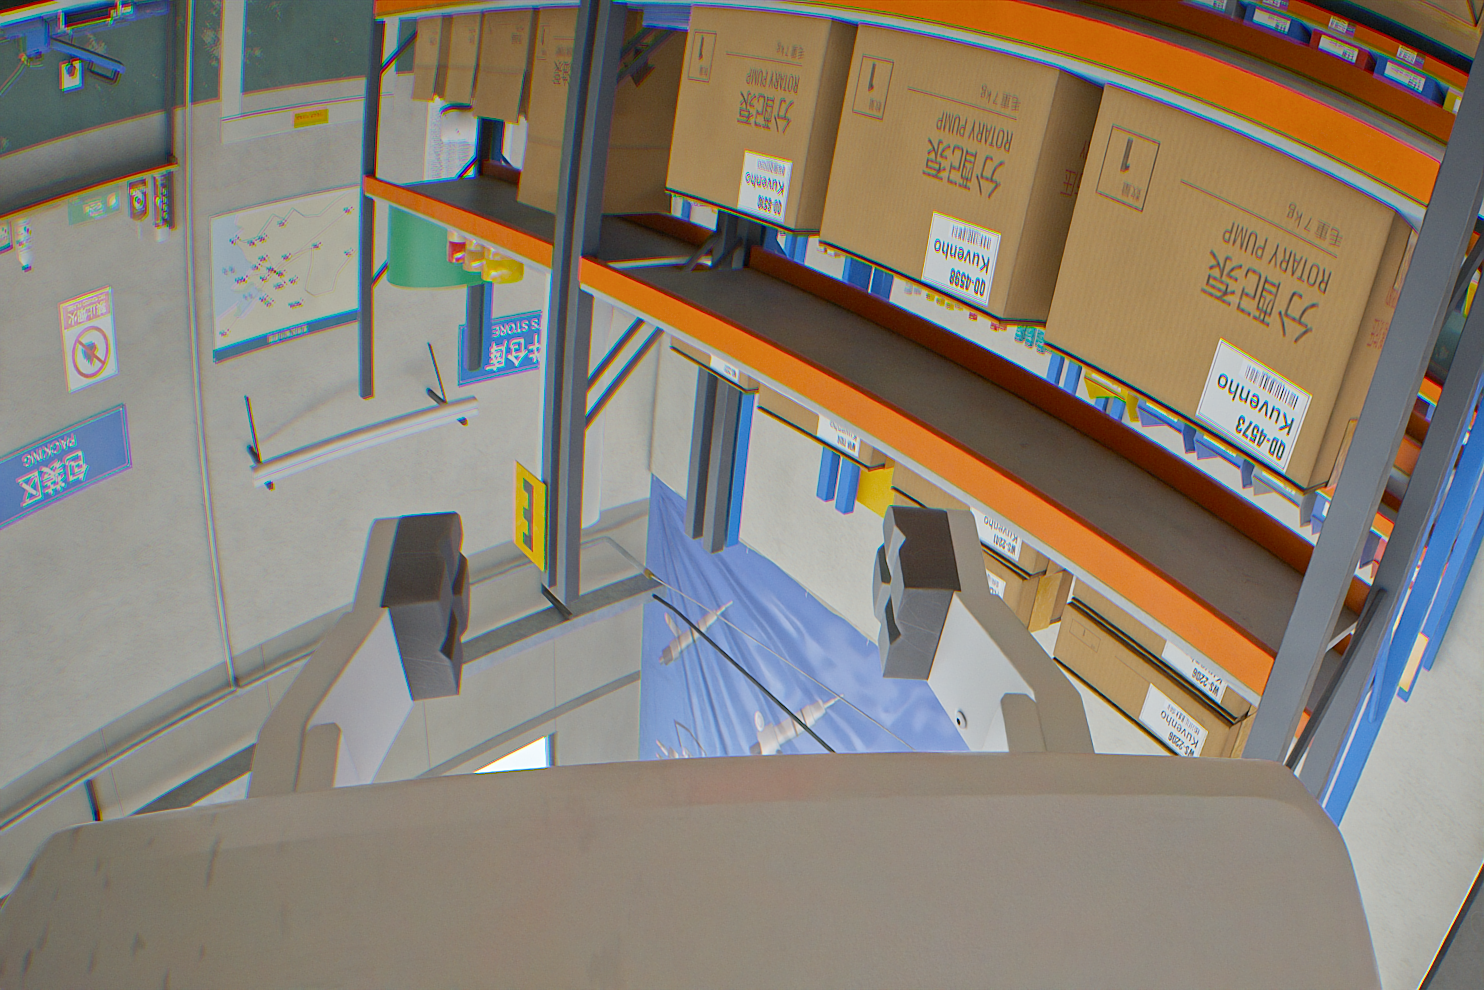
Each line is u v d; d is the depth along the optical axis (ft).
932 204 3.147
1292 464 2.810
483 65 4.829
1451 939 11.142
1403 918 11.348
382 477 12.099
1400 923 11.396
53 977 0.206
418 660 0.372
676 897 0.315
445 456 13.019
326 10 7.215
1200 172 2.565
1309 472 2.790
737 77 3.390
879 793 0.359
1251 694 3.106
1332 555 2.750
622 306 4.315
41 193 4.949
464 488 13.680
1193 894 0.395
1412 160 2.128
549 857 0.302
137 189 5.862
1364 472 2.590
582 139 4.142
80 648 8.203
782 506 15.352
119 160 5.746
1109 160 2.701
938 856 0.358
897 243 3.302
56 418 6.528
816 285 5.200
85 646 8.275
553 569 5.639
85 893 0.221
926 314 12.325
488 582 14.787
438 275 6.104
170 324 7.581
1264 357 2.718
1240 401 2.815
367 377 7.015
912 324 4.920
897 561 0.453
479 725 16.435
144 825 0.242
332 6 7.255
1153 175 2.649
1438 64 6.355
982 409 4.358
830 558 15.101
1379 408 2.487
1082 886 0.376
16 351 5.565
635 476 17.015
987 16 2.651
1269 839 0.422
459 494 13.646
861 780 0.359
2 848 7.824
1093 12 3.716
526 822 0.303
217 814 0.257
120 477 7.844
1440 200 2.130
